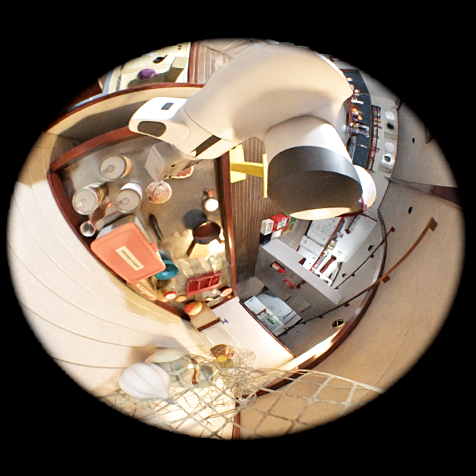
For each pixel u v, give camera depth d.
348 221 3.103
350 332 0.501
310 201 0.089
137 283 0.401
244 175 1.497
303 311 2.374
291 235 3.555
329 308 1.692
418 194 0.460
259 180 1.697
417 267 0.277
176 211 0.451
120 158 0.173
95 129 0.150
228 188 0.474
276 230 2.461
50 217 0.094
